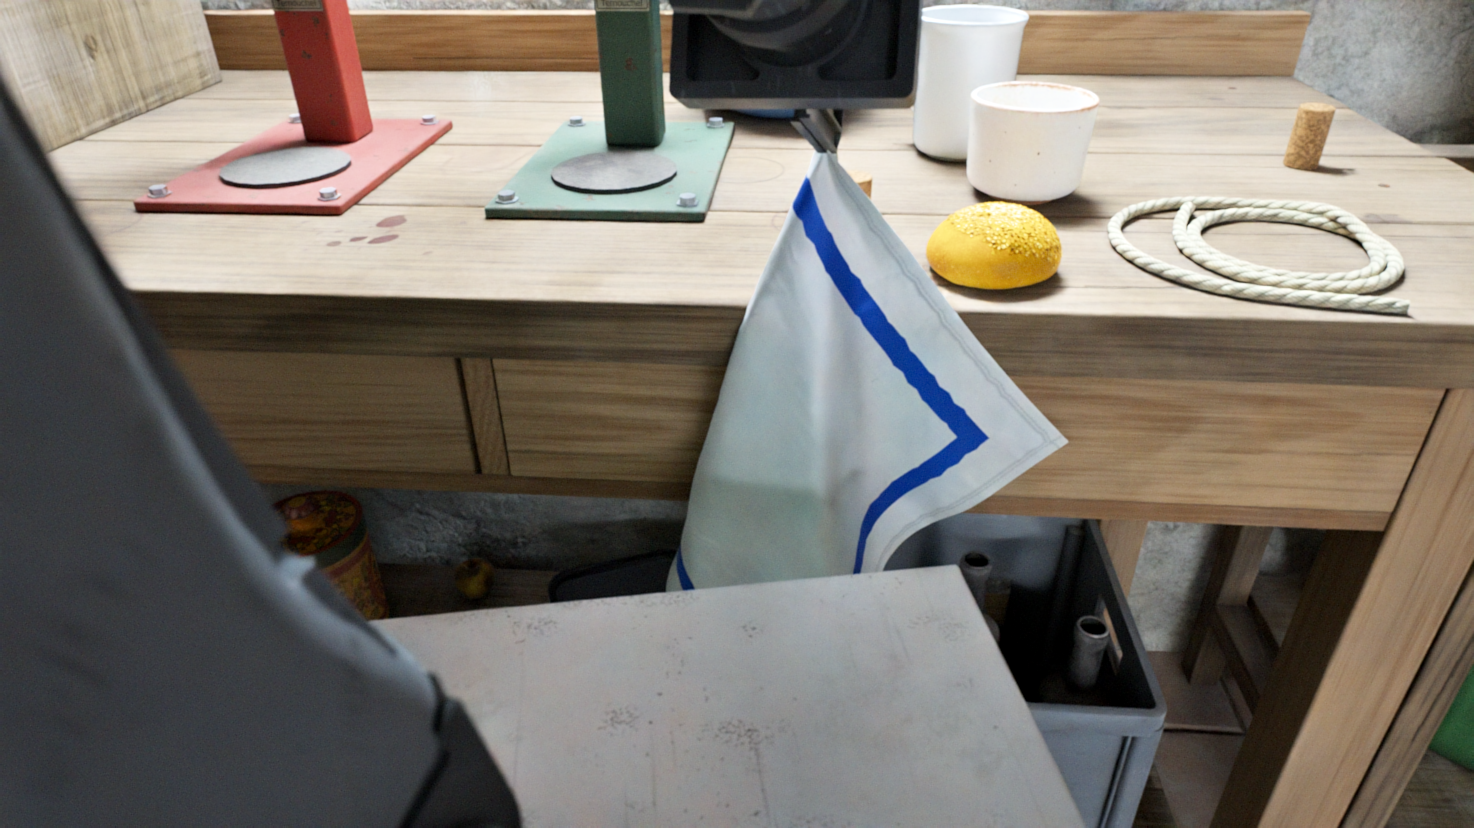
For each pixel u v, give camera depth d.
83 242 0.092
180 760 0.101
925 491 0.578
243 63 1.056
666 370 0.590
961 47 0.680
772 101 0.386
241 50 1.049
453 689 0.354
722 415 0.542
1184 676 1.394
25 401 0.080
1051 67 0.985
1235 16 0.945
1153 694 0.843
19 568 0.082
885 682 0.354
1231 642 1.243
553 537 1.429
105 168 0.748
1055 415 0.582
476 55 1.030
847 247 0.498
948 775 0.319
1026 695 1.092
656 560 1.238
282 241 0.608
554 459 0.633
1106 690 0.911
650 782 0.318
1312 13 0.976
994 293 0.526
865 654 0.366
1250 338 0.502
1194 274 0.526
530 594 1.358
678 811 0.308
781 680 0.355
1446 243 0.580
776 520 0.550
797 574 0.559
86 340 0.085
